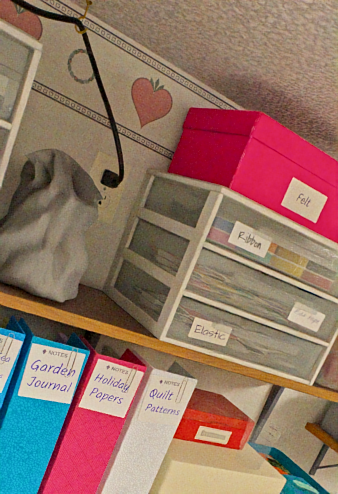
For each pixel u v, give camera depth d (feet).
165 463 3.399
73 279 2.741
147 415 3.131
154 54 3.222
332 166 3.037
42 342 2.703
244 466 3.753
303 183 3.011
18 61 2.962
